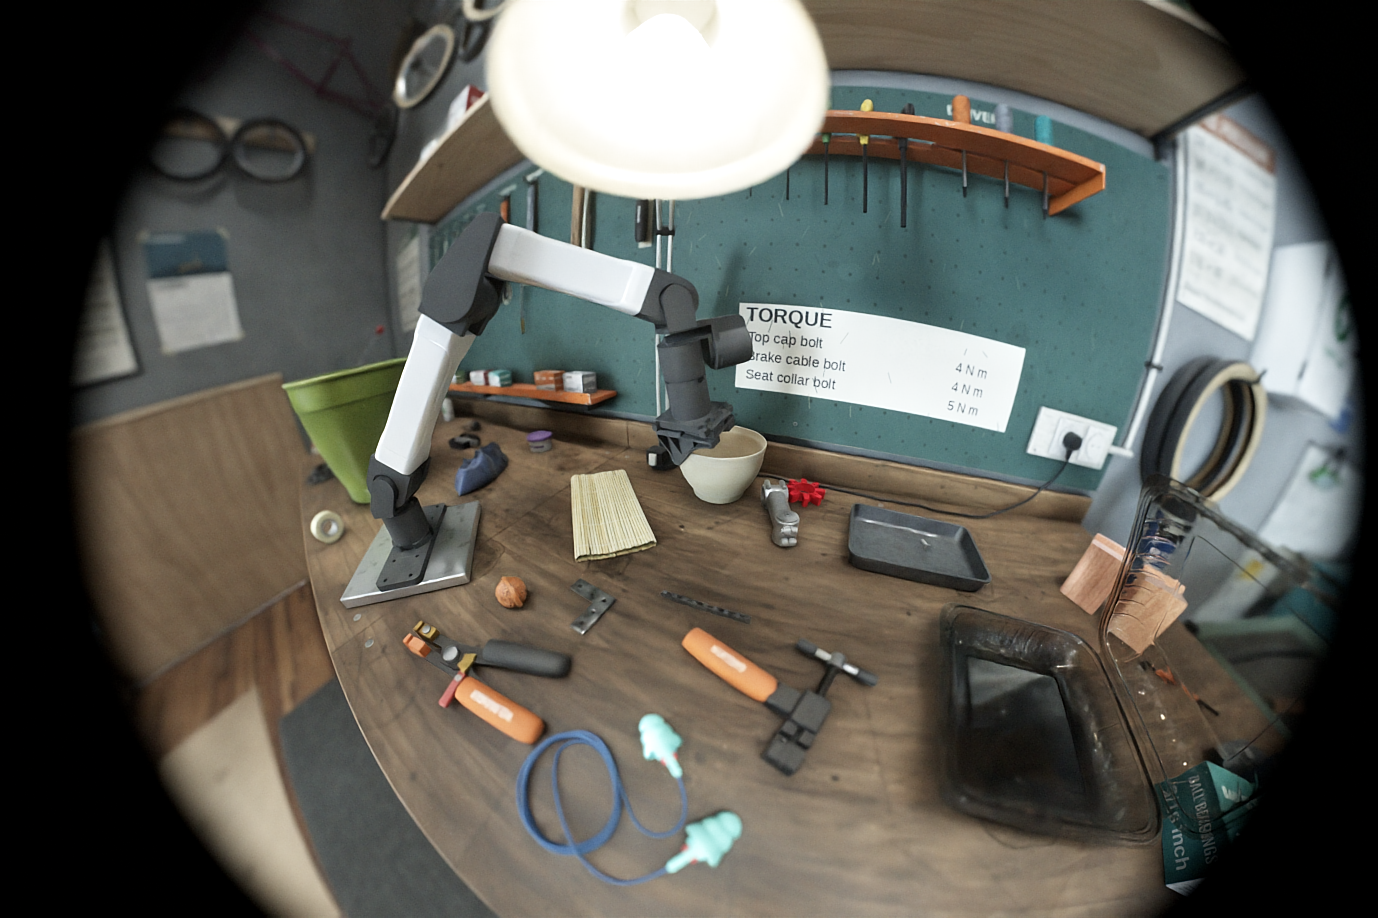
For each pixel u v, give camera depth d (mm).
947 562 349
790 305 494
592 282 273
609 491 512
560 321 674
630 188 158
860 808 107
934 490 507
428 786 81
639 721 178
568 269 258
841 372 506
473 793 91
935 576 305
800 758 138
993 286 343
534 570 326
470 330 265
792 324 506
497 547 352
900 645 241
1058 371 335
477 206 630
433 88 362
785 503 448
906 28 155
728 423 409
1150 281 179
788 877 71
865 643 250
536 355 743
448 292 198
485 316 267
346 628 158
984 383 409
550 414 793
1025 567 309
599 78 90
